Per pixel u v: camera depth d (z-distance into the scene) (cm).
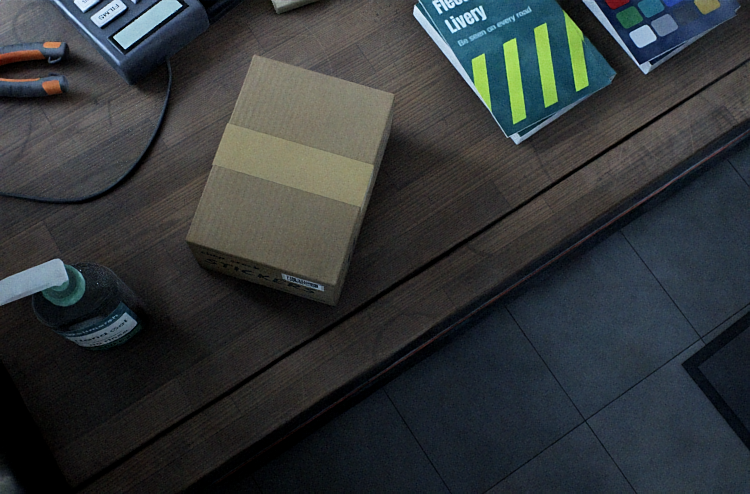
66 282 74.0
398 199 97.9
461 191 98.5
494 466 179.7
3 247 94.1
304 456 178.4
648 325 189.9
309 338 92.9
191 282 94.0
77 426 89.1
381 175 98.6
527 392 184.4
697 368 187.3
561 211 98.4
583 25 105.5
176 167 97.7
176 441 89.1
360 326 93.5
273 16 103.8
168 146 98.4
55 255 94.1
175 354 91.7
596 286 191.9
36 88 97.3
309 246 85.4
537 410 183.4
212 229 85.4
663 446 182.5
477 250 96.6
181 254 94.8
